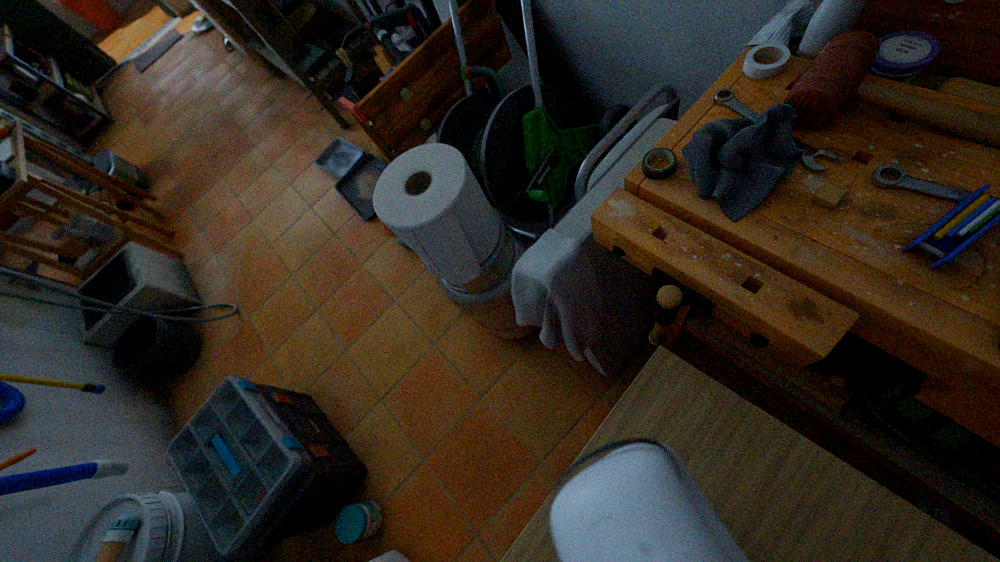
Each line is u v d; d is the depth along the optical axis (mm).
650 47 974
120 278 1936
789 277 476
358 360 1655
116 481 1452
